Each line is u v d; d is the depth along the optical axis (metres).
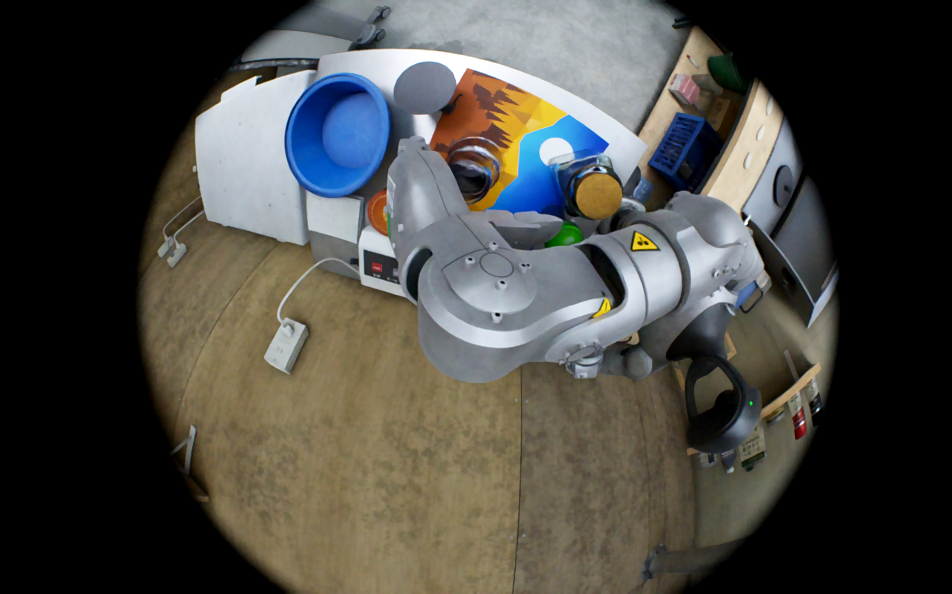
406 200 0.108
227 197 0.314
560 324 0.091
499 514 0.327
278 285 0.466
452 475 0.365
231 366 0.272
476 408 0.486
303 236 0.478
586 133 0.292
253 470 0.174
